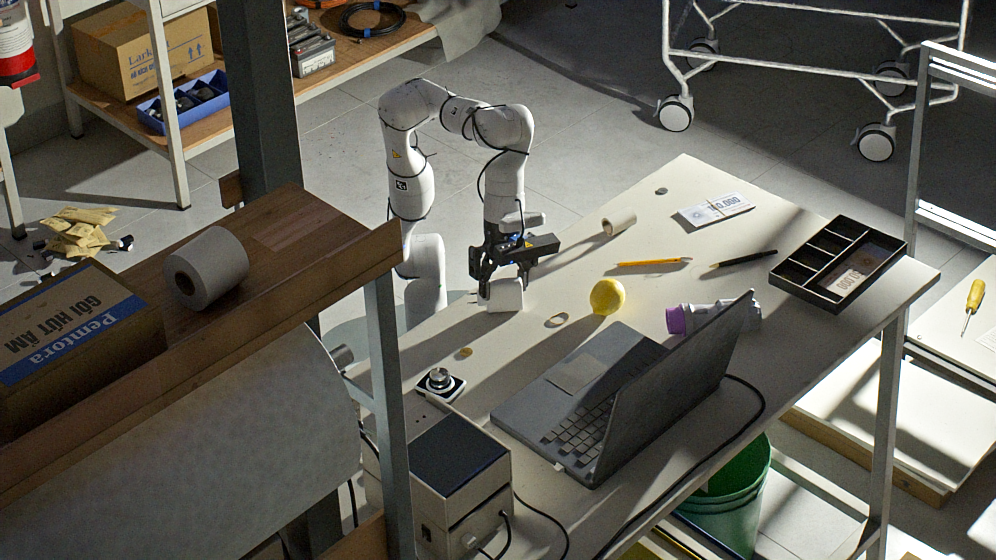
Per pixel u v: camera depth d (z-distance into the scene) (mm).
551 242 2688
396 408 1735
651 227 2993
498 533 2321
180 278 1585
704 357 2432
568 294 2819
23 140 4792
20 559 1449
